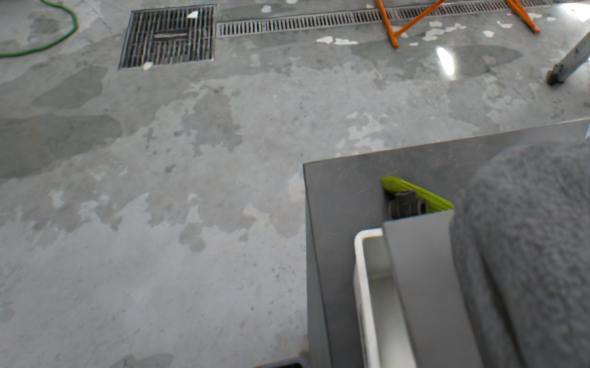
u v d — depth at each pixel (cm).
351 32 260.2
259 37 252.0
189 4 268.7
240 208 179.4
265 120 211.3
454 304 32.4
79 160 189.0
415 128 213.8
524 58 254.3
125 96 215.8
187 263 162.3
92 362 140.8
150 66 230.6
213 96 219.6
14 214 170.9
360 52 248.6
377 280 79.1
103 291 153.6
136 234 168.5
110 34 245.7
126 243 165.7
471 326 31.4
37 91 213.7
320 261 81.4
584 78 245.9
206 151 197.2
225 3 271.6
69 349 143.0
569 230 24.6
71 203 175.1
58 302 151.1
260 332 147.9
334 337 72.5
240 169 192.0
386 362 70.0
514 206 25.5
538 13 285.5
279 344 145.8
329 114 216.3
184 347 143.5
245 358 142.3
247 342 145.5
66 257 160.7
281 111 215.7
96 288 154.1
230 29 255.3
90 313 149.0
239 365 140.9
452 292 33.0
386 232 36.1
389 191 90.8
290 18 265.8
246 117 211.8
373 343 59.6
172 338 145.0
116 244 165.1
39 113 204.7
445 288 33.2
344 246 83.7
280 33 255.5
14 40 236.9
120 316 148.6
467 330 31.1
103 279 156.2
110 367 139.9
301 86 227.9
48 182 180.7
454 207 31.4
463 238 29.6
